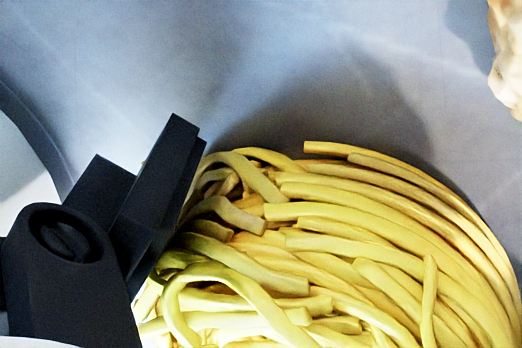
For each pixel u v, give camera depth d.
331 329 0.125
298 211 0.130
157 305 0.144
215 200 0.138
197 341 0.134
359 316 0.125
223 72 0.143
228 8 0.136
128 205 0.110
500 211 0.145
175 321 0.132
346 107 0.141
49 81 0.155
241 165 0.140
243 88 0.144
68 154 0.164
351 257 0.127
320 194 0.131
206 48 0.141
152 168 0.121
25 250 0.096
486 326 0.130
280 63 0.139
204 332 0.145
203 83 0.146
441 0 0.125
